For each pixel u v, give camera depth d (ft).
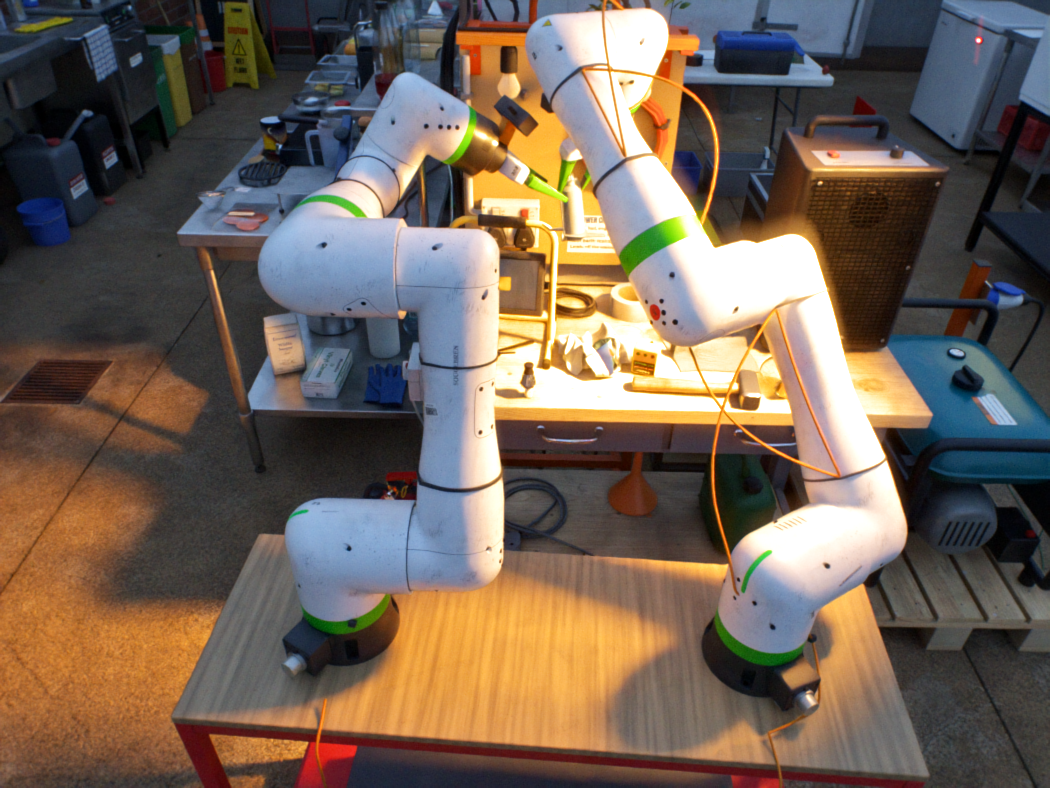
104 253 12.984
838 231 5.142
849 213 5.065
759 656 3.643
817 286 3.667
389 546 3.474
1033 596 6.955
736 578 3.523
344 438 9.245
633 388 5.285
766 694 3.758
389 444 9.176
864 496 3.654
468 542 3.451
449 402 3.233
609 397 5.251
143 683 6.576
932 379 6.803
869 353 5.774
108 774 5.947
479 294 3.069
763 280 3.485
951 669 6.874
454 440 3.296
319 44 22.923
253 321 11.344
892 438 6.783
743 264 3.465
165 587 7.399
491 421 3.374
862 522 3.629
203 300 11.801
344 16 23.439
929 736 6.356
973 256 13.678
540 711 3.685
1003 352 11.142
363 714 3.652
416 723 3.622
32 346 10.677
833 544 3.502
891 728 3.658
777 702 3.674
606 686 3.801
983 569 7.199
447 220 12.395
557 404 5.173
